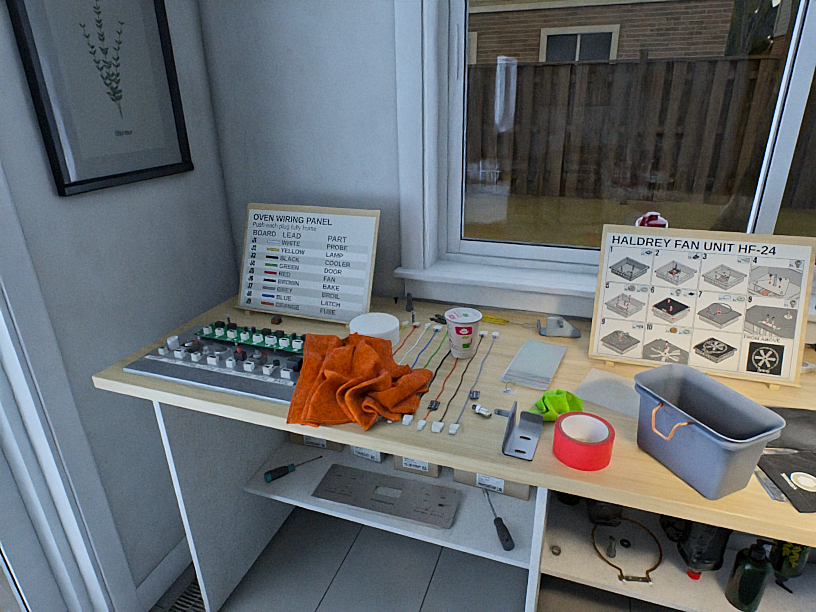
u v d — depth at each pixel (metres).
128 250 1.371
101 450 1.360
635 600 1.576
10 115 1.056
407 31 1.317
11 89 1.052
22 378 1.149
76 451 1.273
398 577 1.668
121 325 1.377
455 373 1.200
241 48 1.505
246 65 1.519
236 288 1.821
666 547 1.378
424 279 1.531
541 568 1.329
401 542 1.798
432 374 1.179
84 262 1.253
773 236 1.121
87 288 1.269
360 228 1.438
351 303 1.446
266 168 1.626
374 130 1.460
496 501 1.546
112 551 1.411
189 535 1.417
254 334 1.317
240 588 1.640
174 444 1.314
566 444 0.887
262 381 1.159
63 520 1.331
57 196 1.170
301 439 1.801
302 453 1.769
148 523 1.547
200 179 1.593
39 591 1.372
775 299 1.119
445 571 1.686
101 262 1.298
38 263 1.147
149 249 1.437
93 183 1.224
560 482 0.876
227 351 1.259
